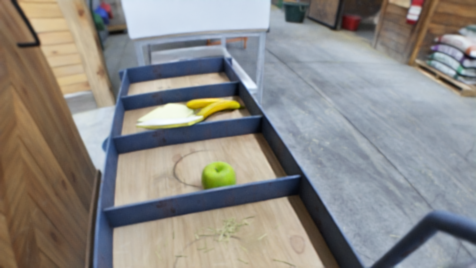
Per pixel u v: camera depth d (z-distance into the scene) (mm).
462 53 2791
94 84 1997
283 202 626
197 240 544
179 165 691
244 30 1611
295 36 4131
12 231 569
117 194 613
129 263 497
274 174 687
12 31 704
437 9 2911
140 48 1501
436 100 2746
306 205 612
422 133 2182
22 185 635
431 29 3122
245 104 913
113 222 534
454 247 1393
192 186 643
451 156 1990
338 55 3506
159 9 1345
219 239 548
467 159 1990
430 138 2140
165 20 1405
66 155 998
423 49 3356
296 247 548
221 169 596
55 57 1746
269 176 681
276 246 547
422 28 3113
